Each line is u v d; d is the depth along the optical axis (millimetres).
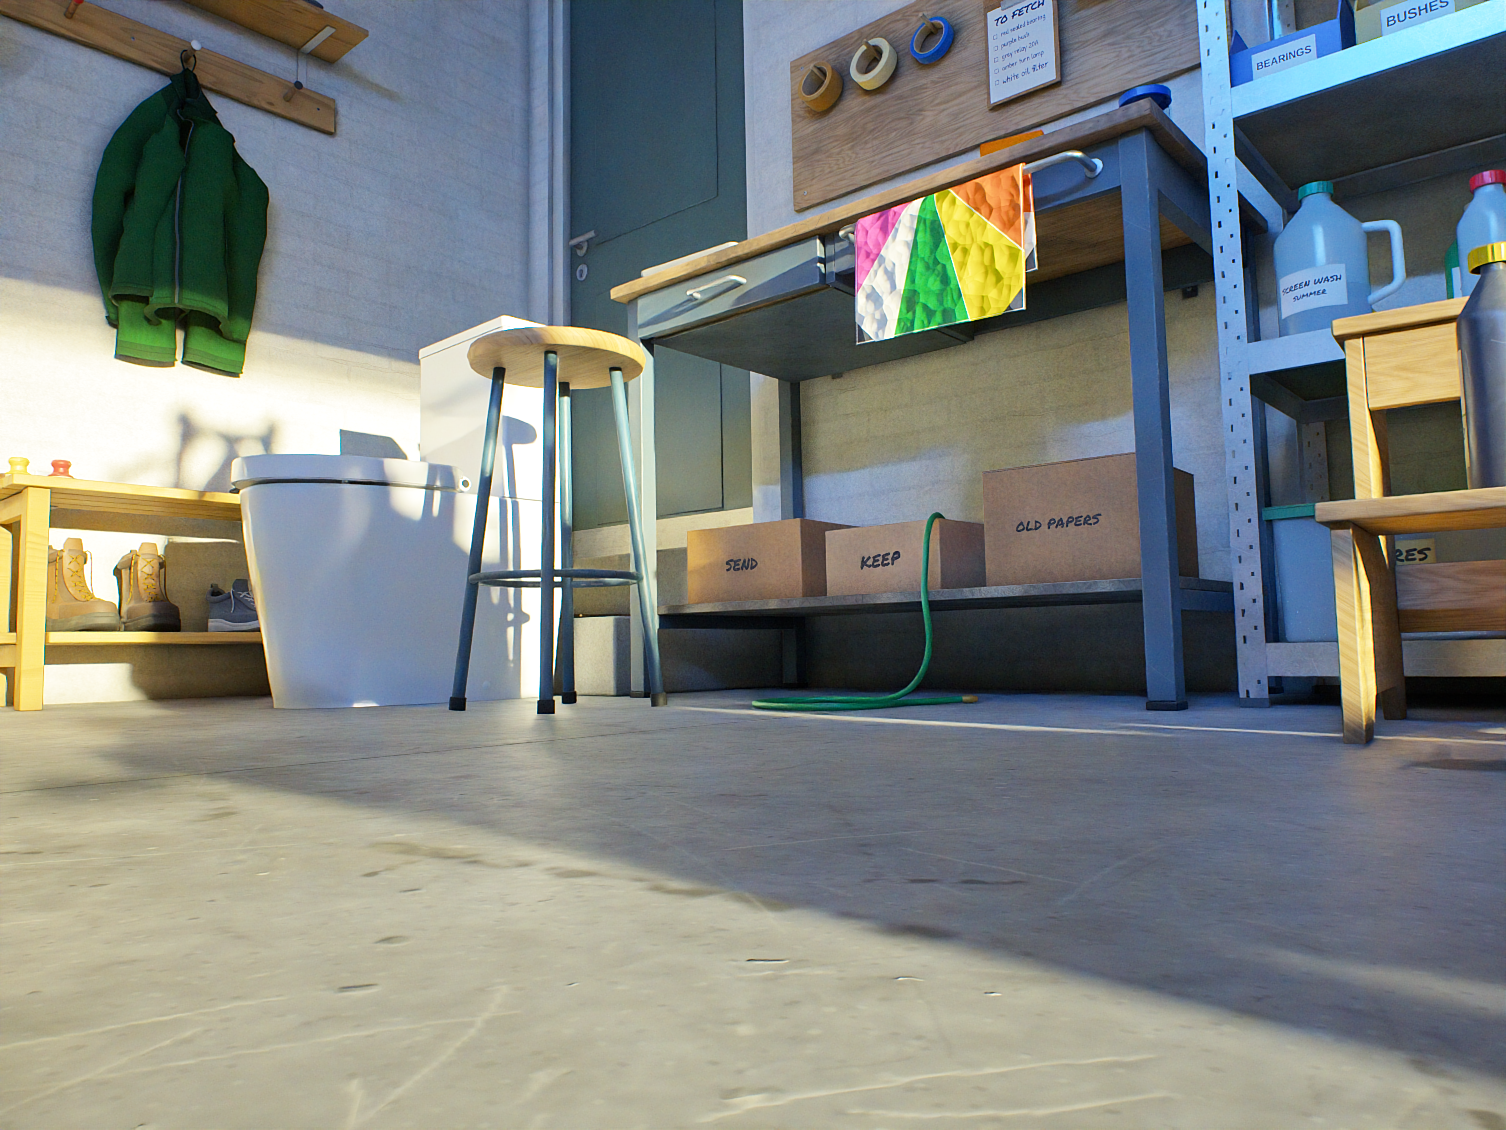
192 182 2512
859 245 1724
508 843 532
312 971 321
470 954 336
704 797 685
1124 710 1458
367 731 1326
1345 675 944
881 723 1306
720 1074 238
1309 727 1121
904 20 2449
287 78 2826
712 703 1859
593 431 3224
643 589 1795
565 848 516
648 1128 211
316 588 1919
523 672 2206
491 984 306
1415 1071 230
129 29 2508
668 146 3061
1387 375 1101
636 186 3145
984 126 2294
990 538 1752
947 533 1845
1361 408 1114
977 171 1638
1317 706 1456
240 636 2302
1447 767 758
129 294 2435
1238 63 1543
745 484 2798
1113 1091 224
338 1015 281
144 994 300
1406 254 1763
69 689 2339
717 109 2940
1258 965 309
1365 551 1017
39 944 354
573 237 3339
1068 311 2098
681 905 397
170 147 2483
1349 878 417
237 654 2624
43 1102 227
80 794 749
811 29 2661
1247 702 1466
